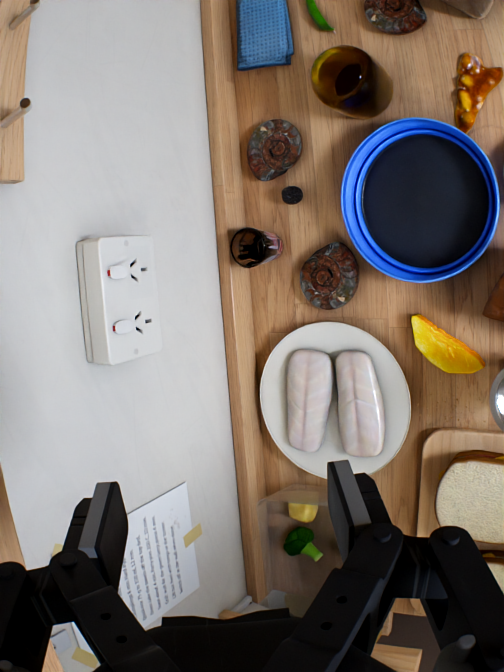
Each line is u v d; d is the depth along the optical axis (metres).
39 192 0.474
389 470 0.679
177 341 0.645
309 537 0.728
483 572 0.125
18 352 0.459
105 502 0.172
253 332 0.749
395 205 0.622
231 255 0.704
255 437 0.754
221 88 0.681
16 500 0.451
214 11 0.662
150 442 0.605
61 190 0.496
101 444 0.543
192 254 0.668
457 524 0.592
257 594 0.763
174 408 0.640
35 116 0.462
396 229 0.627
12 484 0.448
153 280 0.558
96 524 0.162
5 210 0.443
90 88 0.517
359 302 0.669
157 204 0.612
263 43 0.659
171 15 0.617
